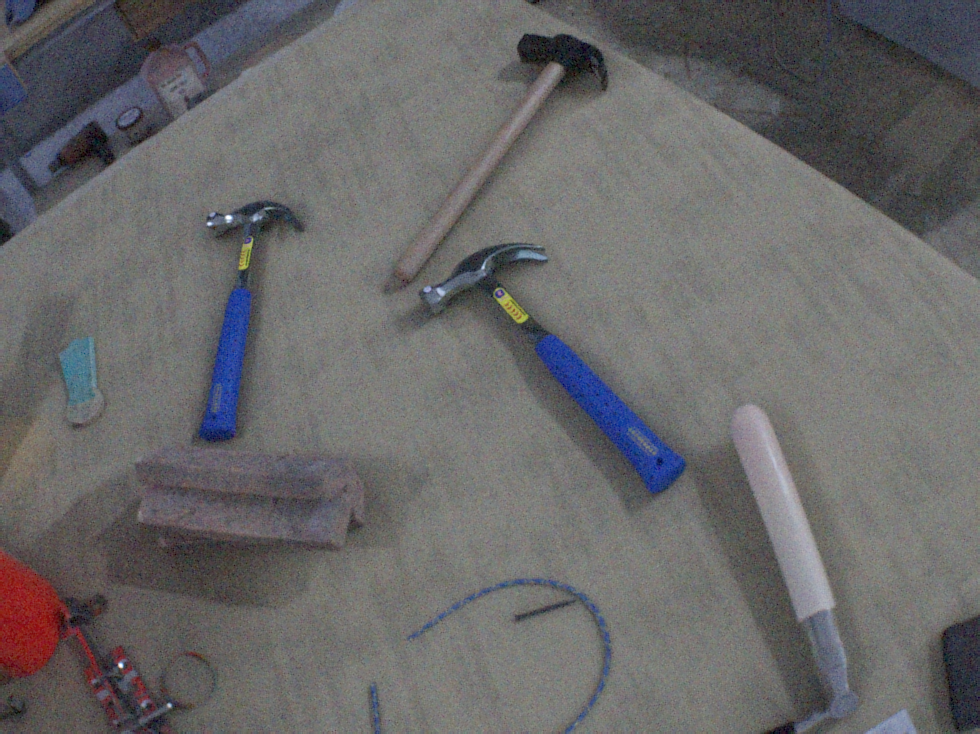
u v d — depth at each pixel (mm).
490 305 884
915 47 2052
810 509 630
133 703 662
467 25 1238
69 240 1197
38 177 3127
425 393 835
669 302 817
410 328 896
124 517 835
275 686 663
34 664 713
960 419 624
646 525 673
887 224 788
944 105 1990
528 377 811
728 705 540
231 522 721
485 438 781
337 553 743
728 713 535
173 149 1263
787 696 526
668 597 623
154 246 1122
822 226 814
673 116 985
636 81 1045
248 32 3319
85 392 966
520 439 769
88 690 695
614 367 789
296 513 710
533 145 1025
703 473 688
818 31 2331
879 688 496
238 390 897
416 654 654
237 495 739
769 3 2481
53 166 2670
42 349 1055
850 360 707
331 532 688
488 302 888
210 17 3522
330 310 948
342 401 859
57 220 1243
